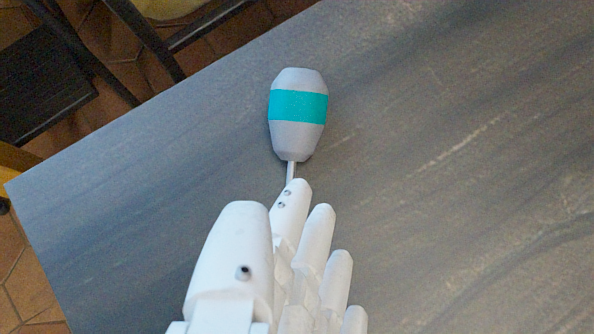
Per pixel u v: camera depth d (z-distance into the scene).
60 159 0.308
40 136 1.078
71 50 0.883
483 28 0.310
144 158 0.305
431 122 0.299
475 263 0.281
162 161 0.304
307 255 0.174
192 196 0.298
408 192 0.291
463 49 0.308
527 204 0.286
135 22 0.529
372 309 0.279
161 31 1.114
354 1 0.318
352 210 0.291
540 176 0.289
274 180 0.297
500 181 0.290
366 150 0.298
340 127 0.302
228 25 1.107
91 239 0.296
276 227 0.160
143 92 1.086
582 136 0.293
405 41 0.311
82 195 0.302
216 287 0.074
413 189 0.292
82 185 0.303
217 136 0.305
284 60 0.313
